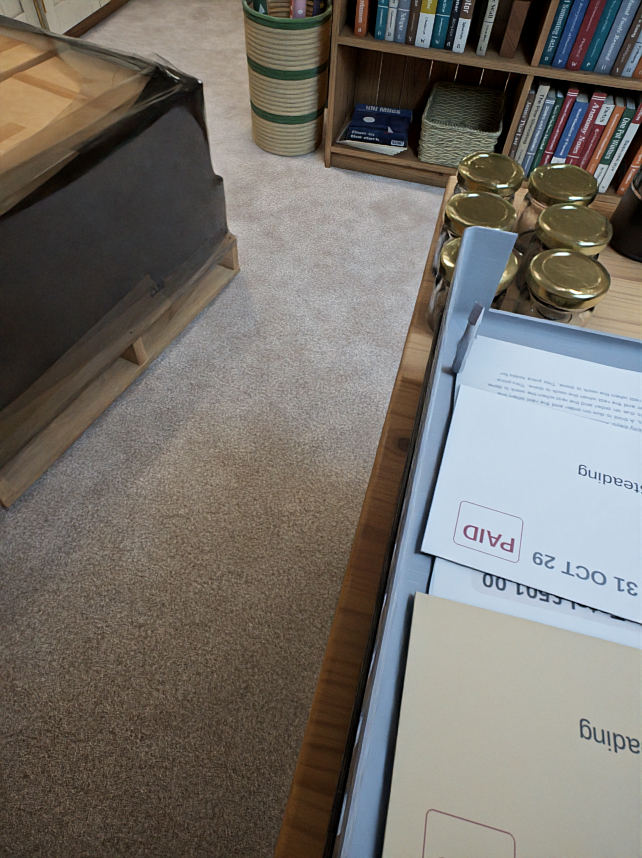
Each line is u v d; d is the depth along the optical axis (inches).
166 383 53.74
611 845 7.73
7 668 38.08
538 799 7.98
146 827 33.37
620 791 8.10
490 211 17.45
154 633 39.83
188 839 33.13
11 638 39.22
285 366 55.89
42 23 89.39
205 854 32.78
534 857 7.60
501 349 13.43
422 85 79.49
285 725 36.80
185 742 35.97
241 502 46.42
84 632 39.65
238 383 54.22
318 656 39.45
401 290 63.89
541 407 12.32
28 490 46.11
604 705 8.75
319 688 11.35
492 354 13.31
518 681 8.88
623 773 8.23
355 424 51.96
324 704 11.14
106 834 33.11
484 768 8.15
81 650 38.94
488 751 8.28
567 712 8.66
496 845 7.64
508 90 77.24
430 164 74.72
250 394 53.47
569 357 13.42
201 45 100.83
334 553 44.13
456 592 9.76
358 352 57.61
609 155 69.06
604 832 7.81
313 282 63.93
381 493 14.09
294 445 50.16
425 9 62.71
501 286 15.57
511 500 10.85
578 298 15.20
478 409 12.19
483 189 18.51
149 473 47.64
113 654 38.88
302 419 51.98
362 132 76.51
